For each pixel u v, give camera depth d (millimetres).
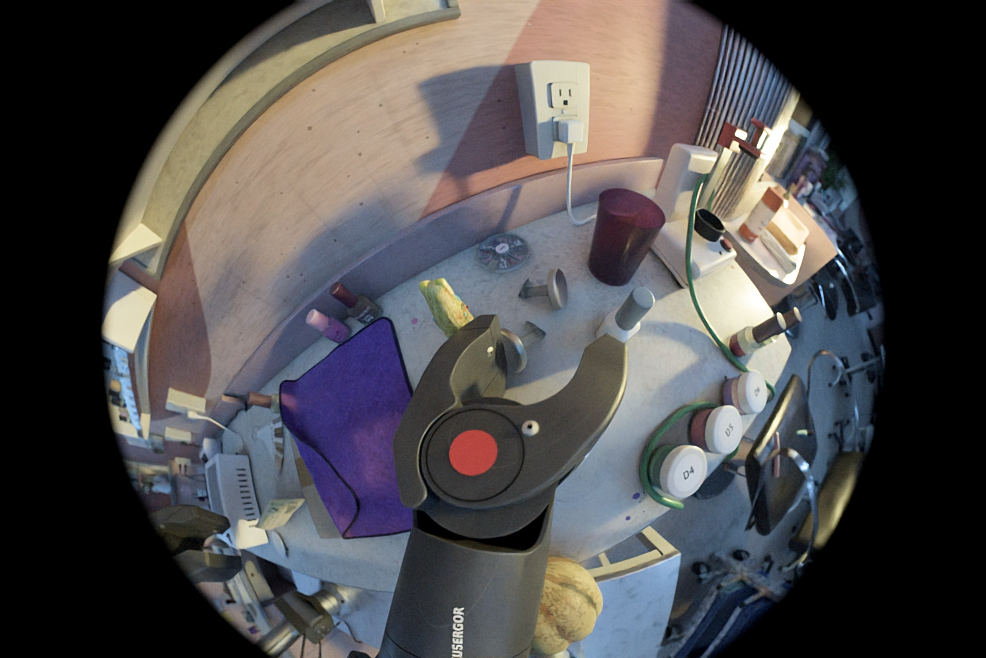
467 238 266
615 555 586
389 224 218
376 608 143
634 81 106
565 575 85
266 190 98
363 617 125
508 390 202
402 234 220
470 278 261
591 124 174
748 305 168
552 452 64
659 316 197
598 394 78
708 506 535
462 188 219
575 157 221
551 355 207
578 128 141
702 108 118
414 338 244
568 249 253
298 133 78
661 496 119
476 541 62
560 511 148
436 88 103
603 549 120
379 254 224
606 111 155
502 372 167
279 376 279
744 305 170
